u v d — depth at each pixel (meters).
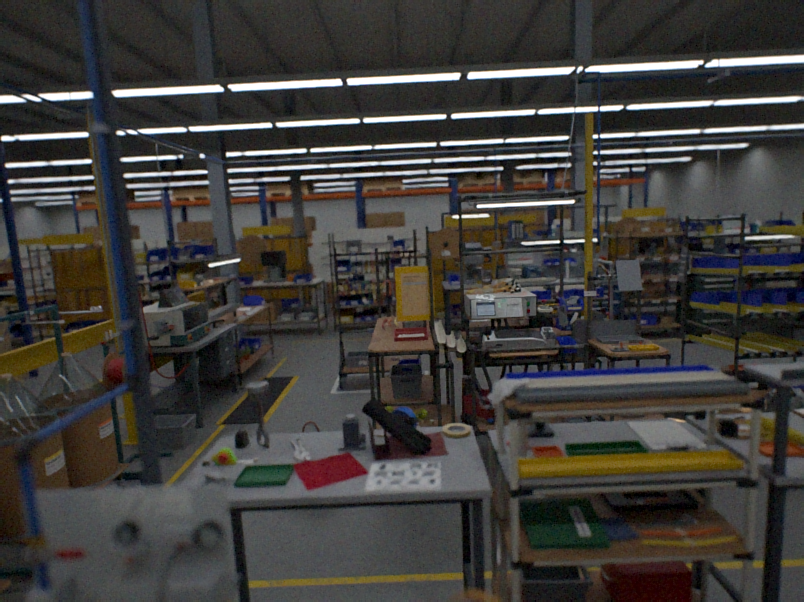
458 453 2.138
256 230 10.529
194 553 1.164
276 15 10.043
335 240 10.869
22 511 2.749
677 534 1.917
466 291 4.051
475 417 3.615
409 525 3.100
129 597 1.181
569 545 1.890
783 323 5.049
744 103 7.147
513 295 3.800
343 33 11.129
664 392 1.761
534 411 1.770
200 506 1.147
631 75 3.985
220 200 8.132
